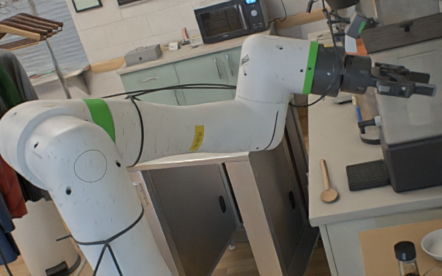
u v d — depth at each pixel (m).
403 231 1.436
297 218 3.012
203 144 1.043
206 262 2.895
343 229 1.631
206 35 4.331
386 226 1.609
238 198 2.335
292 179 2.993
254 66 1.070
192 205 2.828
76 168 0.717
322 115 2.336
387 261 1.341
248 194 2.309
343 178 1.782
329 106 2.412
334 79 1.053
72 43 5.260
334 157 1.939
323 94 1.073
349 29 1.041
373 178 1.722
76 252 3.663
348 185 1.688
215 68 4.296
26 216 3.357
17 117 0.842
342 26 3.108
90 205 0.737
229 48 4.220
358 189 1.685
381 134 1.657
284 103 1.104
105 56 5.008
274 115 1.097
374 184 1.672
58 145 0.712
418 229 1.426
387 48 1.453
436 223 1.429
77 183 0.724
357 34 1.042
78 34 5.204
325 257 2.966
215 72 4.308
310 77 1.057
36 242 3.419
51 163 0.717
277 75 1.066
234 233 3.227
